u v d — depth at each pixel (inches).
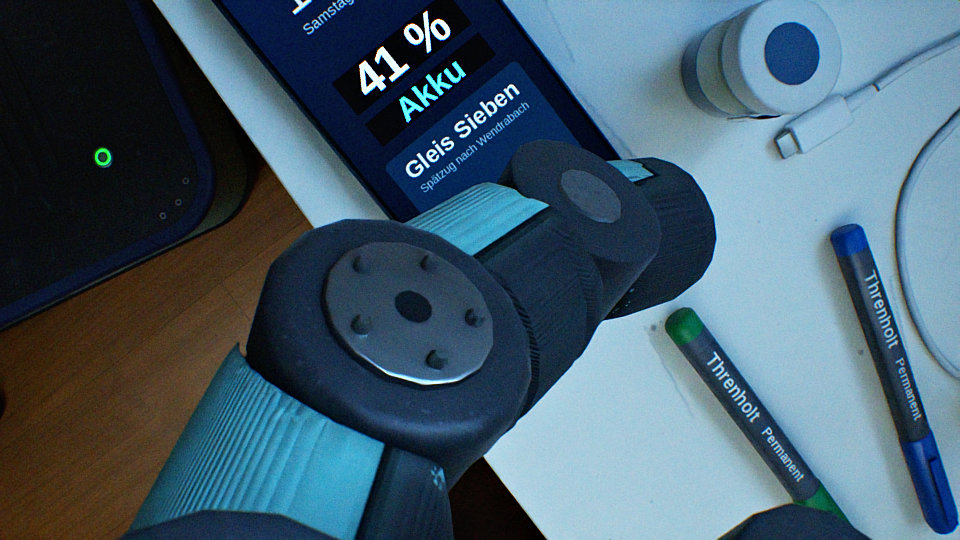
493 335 2.78
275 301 2.45
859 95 9.74
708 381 9.94
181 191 28.04
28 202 27.36
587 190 3.97
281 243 38.87
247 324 39.31
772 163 9.97
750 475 10.67
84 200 27.63
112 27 26.76
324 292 2.53
